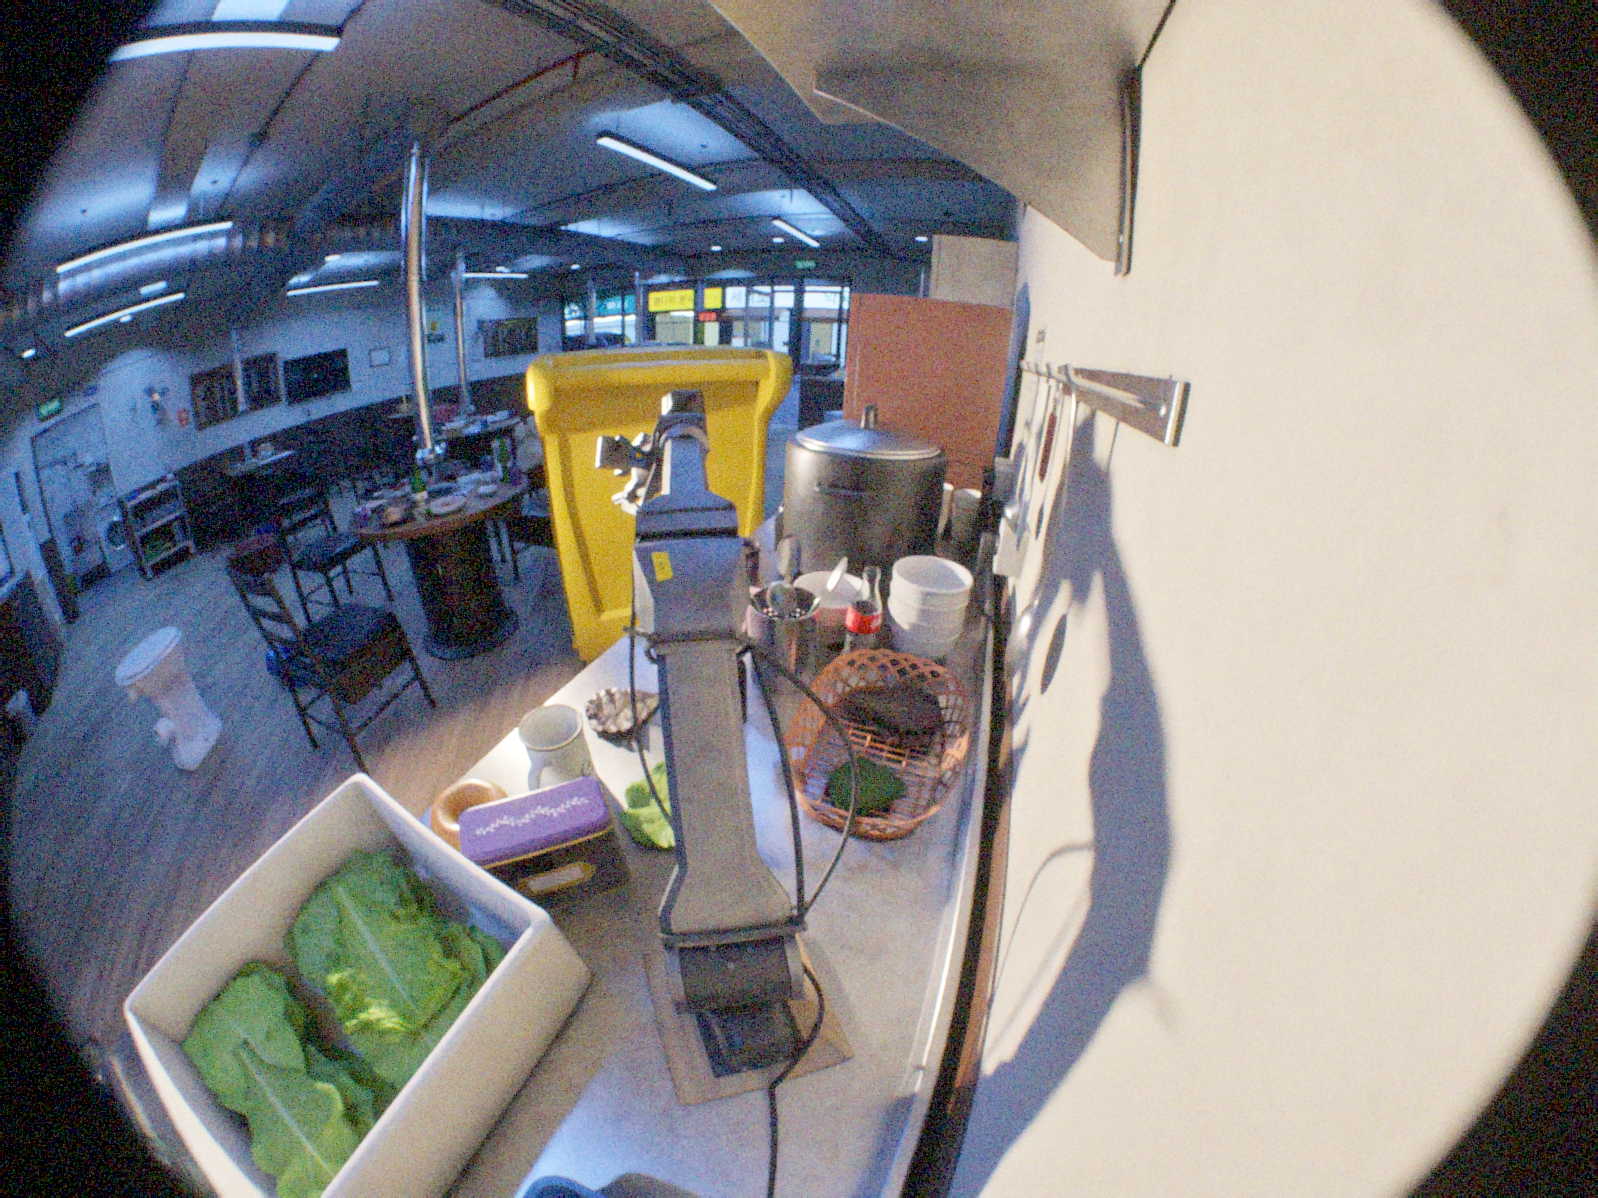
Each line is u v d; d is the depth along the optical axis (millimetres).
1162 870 141
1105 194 274
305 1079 116
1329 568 89
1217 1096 52
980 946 338
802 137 2465
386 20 574
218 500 3016
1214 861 111
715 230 5009
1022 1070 165
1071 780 284
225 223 1032
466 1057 181
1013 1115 143
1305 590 100
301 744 1367
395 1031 184
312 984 196
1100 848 205
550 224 3771
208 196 894
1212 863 112
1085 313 451
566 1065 257
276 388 3662
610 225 4649
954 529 1240
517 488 1993
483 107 1519
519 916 282
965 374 1163
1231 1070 54
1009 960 267
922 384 1212
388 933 257
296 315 3582
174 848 695
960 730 661
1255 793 103
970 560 1188
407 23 650
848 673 773
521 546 3196
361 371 4797
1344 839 60
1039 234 921
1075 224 295
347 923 249
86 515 1831
